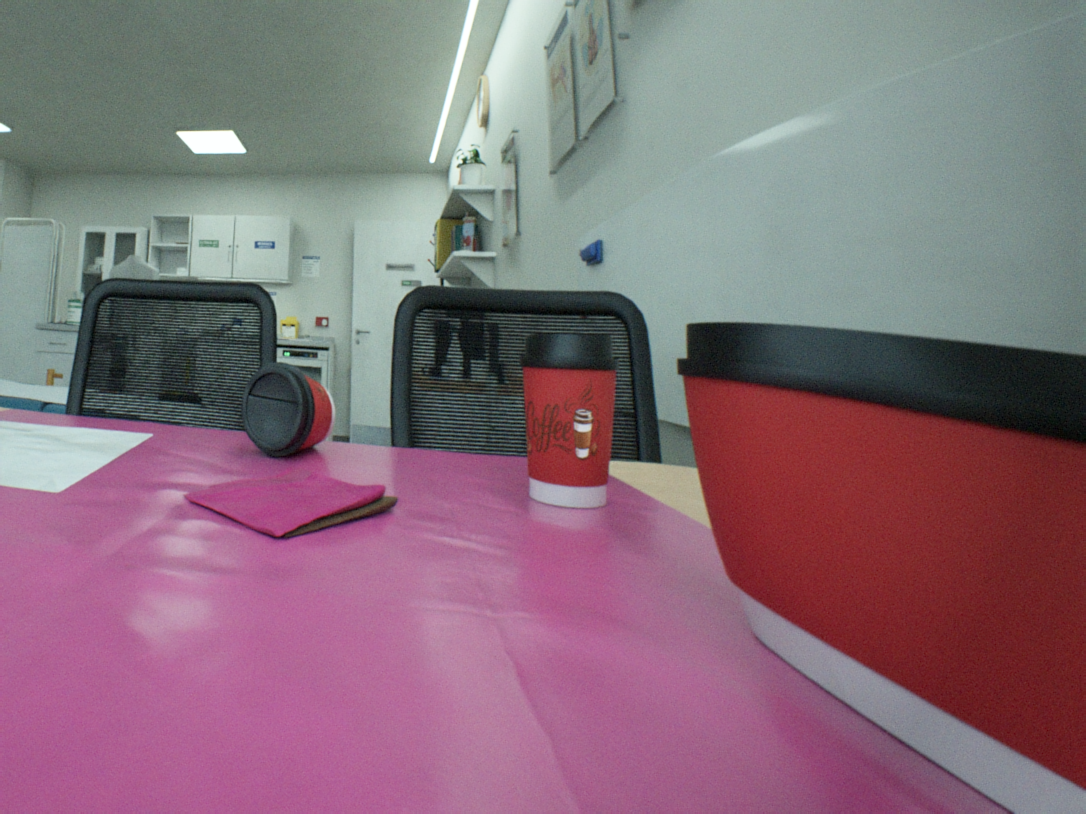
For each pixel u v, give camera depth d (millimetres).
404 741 167
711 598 301
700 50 1171
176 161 6383
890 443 241
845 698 254
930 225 794
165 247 6574
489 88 3716
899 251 812
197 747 160
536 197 2547
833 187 868
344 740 166
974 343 242
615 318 1064
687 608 282
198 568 299
